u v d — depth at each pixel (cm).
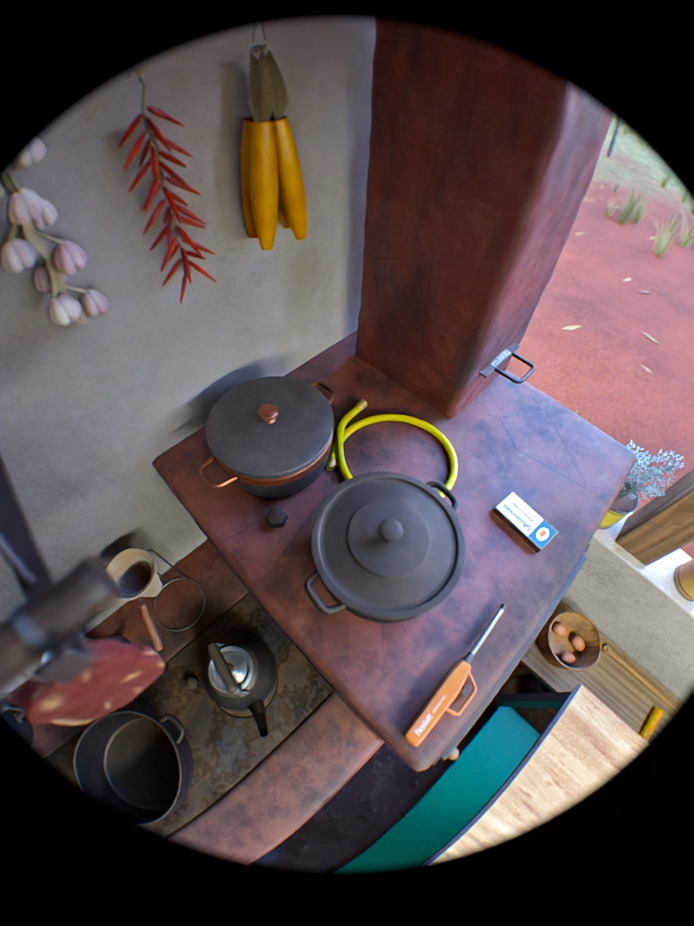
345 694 52.8
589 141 44.6
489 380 85.5
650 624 106.9
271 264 66.7
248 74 42.4
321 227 69.2
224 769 78.0
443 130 46.3
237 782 77.1
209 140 45.5
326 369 90.5
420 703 51.6
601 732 78.7
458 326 65.3
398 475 60.7
